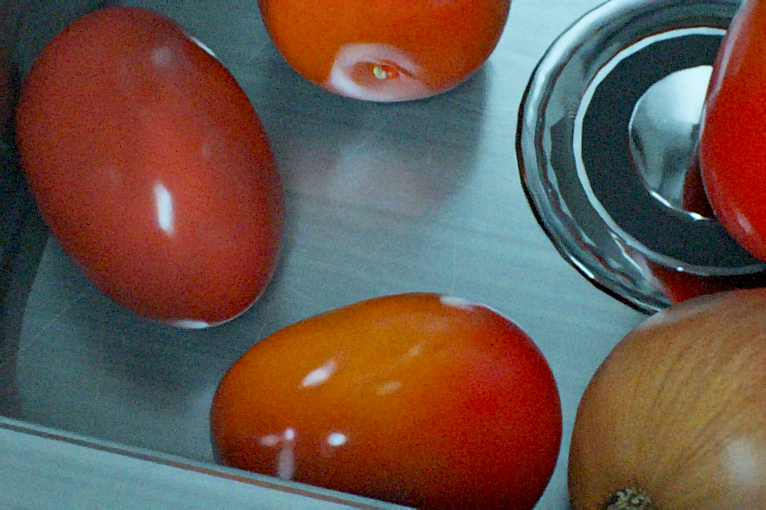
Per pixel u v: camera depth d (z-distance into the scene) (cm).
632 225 46.7
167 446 44.3
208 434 44.4
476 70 45.8
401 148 47.5
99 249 42.2
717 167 43.8
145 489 31.0
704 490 37.2
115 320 45.5
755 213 43.1
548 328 45.6
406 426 38.7
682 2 49.1
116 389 44.8
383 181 47.1
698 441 37.3
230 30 48.7
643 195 47.0
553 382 40.9
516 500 40.2
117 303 43.4
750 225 43.4
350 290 45.9
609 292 45.9
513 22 48.9
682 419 37.6
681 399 37.7
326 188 47.0
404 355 39.1
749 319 38.2
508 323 40.8
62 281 45.9
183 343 45.3
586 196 47.0
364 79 45.3
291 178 47.1
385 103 47.9
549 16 49.0
